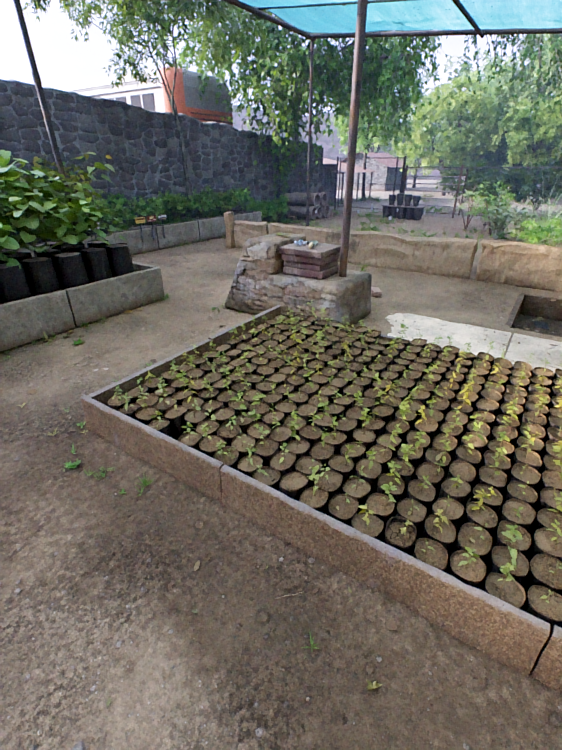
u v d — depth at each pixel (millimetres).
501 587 1311
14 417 2538
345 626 1396
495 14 4872
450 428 2104
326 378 2602
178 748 1106
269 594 1499
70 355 3358
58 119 6462
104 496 1937
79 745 1107
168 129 8208
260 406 2301
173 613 1435
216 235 8626
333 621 1411
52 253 3962
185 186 8949
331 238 6429
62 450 2247
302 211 11234
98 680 1249
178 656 1309
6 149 5983
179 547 1681
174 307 4472
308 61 8756
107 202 7518
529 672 1241
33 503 1901
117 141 7374
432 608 1375
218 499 1890
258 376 2636
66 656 1309
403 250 5863
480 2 4642
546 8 4505
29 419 2519
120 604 1465
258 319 3544
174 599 1481
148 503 1899
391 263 6058
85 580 1548
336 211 12570
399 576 1413
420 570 1347
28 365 3190
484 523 1553
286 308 3975
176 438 2243
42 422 2491
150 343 3588
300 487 1711
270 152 10827
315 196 11071
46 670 1271
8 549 1675
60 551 1664
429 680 1250
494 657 1293
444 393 2434
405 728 1145
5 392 2812
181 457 1933
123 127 7408
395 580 1431
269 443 1993
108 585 1531
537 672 1234
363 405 2319
